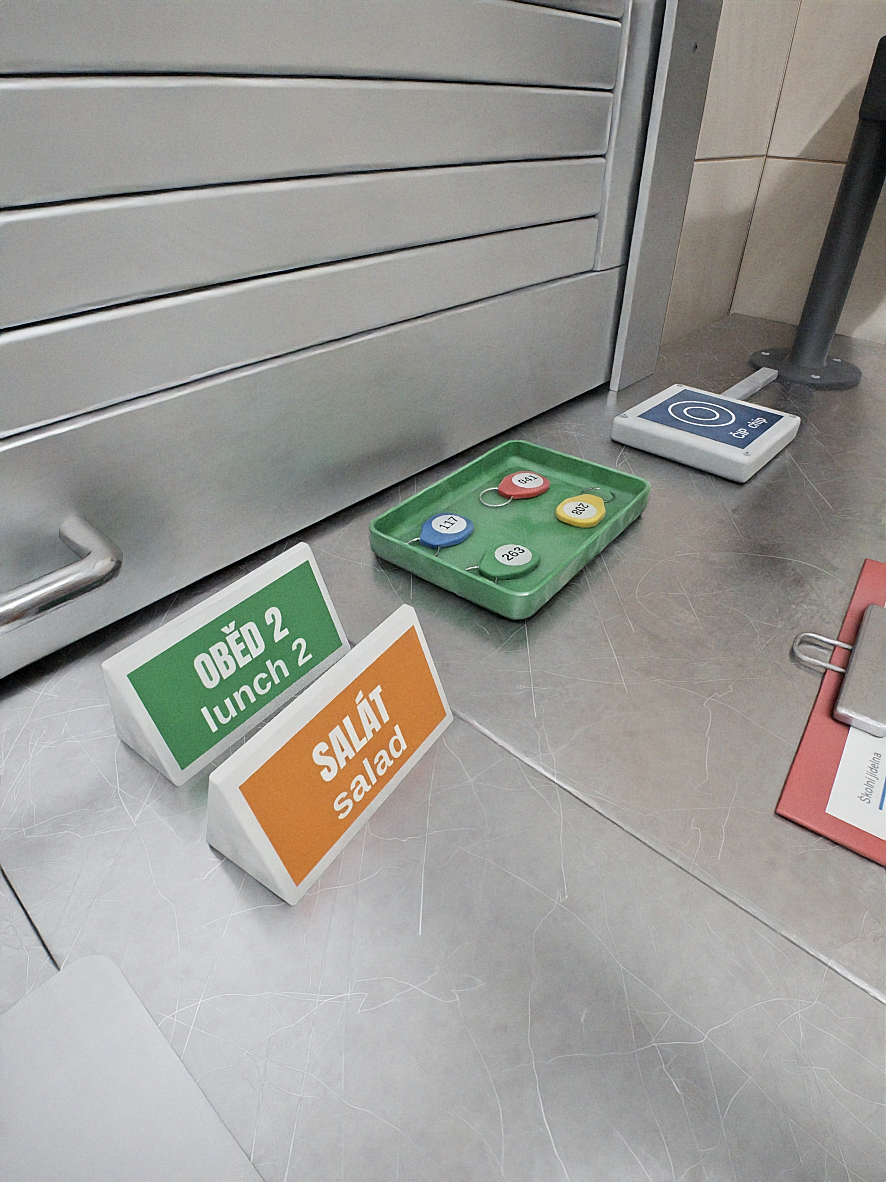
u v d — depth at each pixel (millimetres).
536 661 335
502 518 441
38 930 224
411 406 453
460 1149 176
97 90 246
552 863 246
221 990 209
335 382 394
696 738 295
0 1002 204
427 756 287
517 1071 191
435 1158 174
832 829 253
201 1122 177
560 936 224
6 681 322
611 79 470
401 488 483
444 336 448
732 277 883
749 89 703
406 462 474
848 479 500
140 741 271
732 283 892
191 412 332
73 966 210
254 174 308
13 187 240
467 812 264
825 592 383
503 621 361
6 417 273
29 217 249
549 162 461
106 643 345
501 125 410
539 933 225
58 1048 191
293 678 314
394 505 463
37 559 303
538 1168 172
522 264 485
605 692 318
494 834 256
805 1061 192
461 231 424
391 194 371
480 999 208
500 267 468
